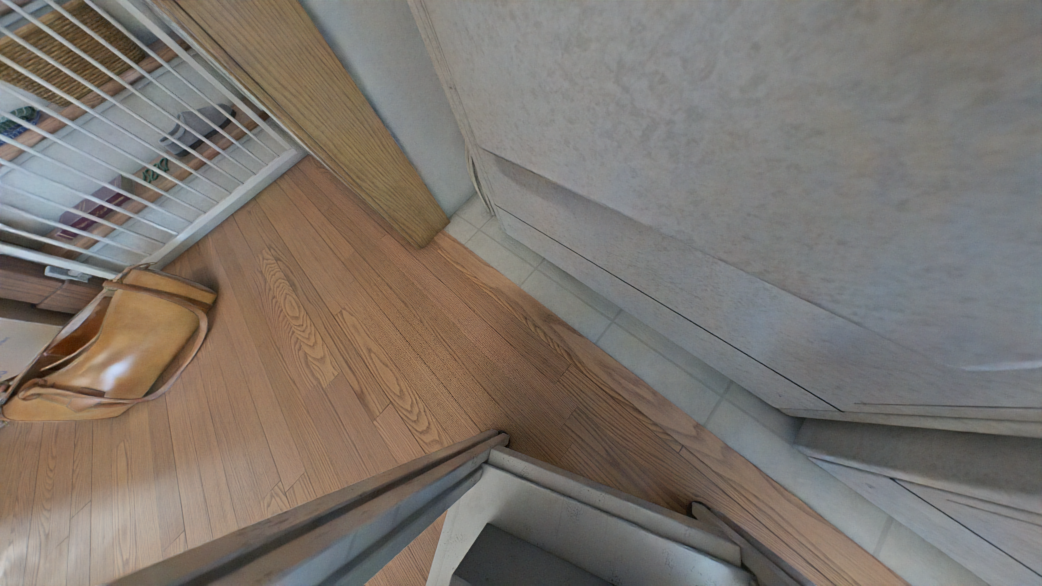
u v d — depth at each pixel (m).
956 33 0.074
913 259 0.118
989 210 0.094
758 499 0.365
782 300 0.234
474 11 0.177
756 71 0.107
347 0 0.363
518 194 0.435
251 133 0.889
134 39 0.648
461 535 0.303
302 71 0.358
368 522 0.138
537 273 0.601
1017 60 0.071
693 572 0.252
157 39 0.936
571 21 0.140
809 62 0.096
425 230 0.682
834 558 0.328
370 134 0.463
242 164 0.916
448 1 0.185
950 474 0.215
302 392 0.603
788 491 0.363
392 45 0.429
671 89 0.133
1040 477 0.177
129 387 0.665
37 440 0.727
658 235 0.280
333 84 0.389
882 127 0.096
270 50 0.327
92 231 0.795
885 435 0.274
